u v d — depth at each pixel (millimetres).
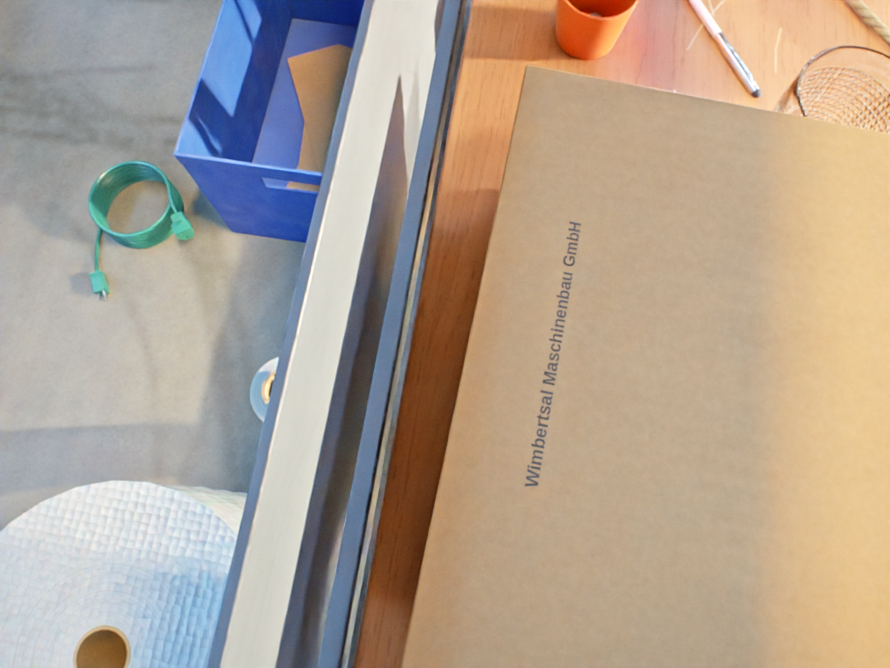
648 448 283
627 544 272
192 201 1423
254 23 1337
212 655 190
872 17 494
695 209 317
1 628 718
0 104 1490
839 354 296
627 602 265
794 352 296
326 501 317
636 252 310
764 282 306
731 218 316
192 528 752
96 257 1372
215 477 1254
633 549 271
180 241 1395
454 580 267
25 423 1280
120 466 1258
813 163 325
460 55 1541
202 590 732
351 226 278
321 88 1489
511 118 474
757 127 331
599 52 480
